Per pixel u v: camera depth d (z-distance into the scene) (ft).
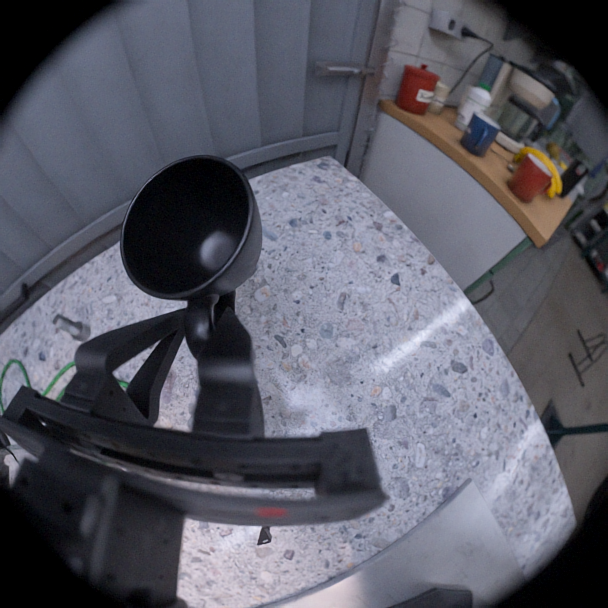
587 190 2.863
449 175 1.620
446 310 1.065
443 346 0.987
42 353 0.816
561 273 4.978
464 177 1.502
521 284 4.573
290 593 0.500
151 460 0.221
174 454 0.174
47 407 0.168
